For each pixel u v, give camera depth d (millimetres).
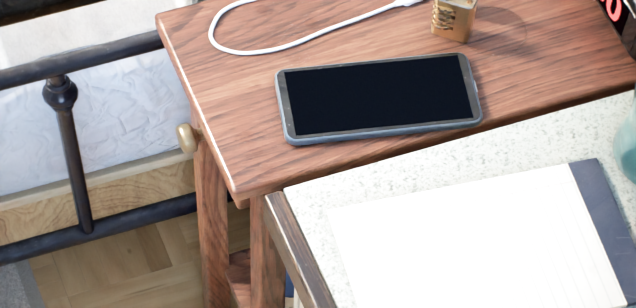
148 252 2067
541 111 1326
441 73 1322
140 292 2038
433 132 1303
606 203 1245
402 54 1342
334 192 1249
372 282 1205
